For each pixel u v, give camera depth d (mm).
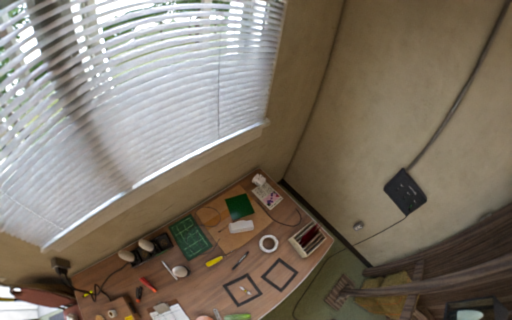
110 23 105
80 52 100
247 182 1026
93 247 366
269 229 825
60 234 164
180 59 285
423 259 422
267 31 377
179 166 520
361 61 642
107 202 337
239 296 540
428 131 430
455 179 279
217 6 230
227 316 430
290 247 756
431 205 470
